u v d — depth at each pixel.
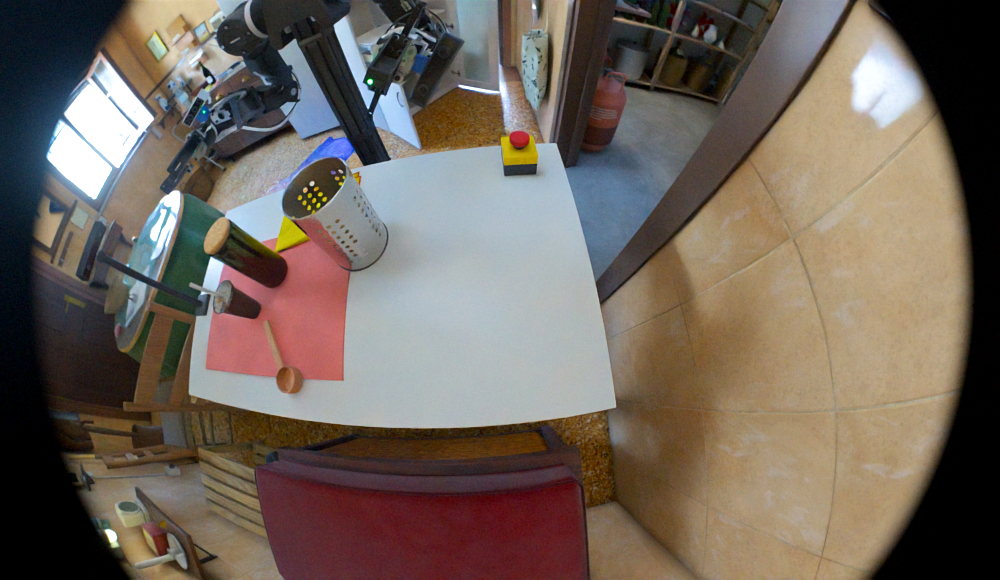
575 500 0.421
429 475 0.552
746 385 0.330
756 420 0.293
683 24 1.233
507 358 0.405
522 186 0.519
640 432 0.735
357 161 1.598
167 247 0.555
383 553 0.369
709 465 0.394
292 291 0.446
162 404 0.336
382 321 0.428
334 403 0.378
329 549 0.358
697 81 1.753
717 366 0.413
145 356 0.280
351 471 0.545
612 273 0.886
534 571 0.359
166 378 0.633
